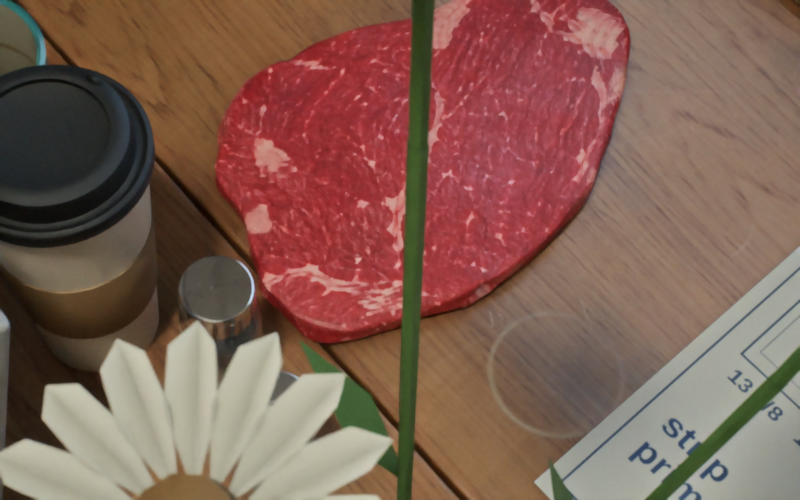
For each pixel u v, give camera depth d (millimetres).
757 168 730
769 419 656
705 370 667
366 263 664
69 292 553
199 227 687
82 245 518
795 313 686
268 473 193
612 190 717
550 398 655
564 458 638
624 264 695
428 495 626
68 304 563
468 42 735
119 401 198
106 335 602
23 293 566
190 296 572
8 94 519
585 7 754
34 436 627
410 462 353
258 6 760
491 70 727
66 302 561
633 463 640
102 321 587
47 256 520
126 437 196
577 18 750
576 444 642
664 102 748
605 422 649
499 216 681
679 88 753
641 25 774
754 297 689
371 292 656
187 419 199
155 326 649
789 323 683
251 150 691
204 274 577
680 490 635
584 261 694
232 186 680
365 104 709
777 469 643
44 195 495
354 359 657
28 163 505
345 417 339
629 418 651
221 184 681
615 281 689
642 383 662
